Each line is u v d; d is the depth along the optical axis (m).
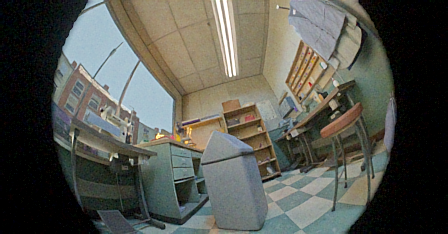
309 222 0.198
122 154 0.597
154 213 0.545
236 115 2.568
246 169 0.594
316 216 0.207
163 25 1.307
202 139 2.422
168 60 2.014
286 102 1.960
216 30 1.714
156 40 1.509
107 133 0.461
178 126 1.529
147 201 0.607
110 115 0.495
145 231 0.243
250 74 3.038
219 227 0.465
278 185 1.140
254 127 2.352
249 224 0.399
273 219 0.424
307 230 0.145
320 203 0.297
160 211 0.560
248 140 2.235
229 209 0.512
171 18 1.250
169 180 0.725
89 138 0.240
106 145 0.372
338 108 0.656
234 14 1.456
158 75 1.976
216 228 0.471
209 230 0.444
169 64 2.113
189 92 3.136
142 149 0.627
